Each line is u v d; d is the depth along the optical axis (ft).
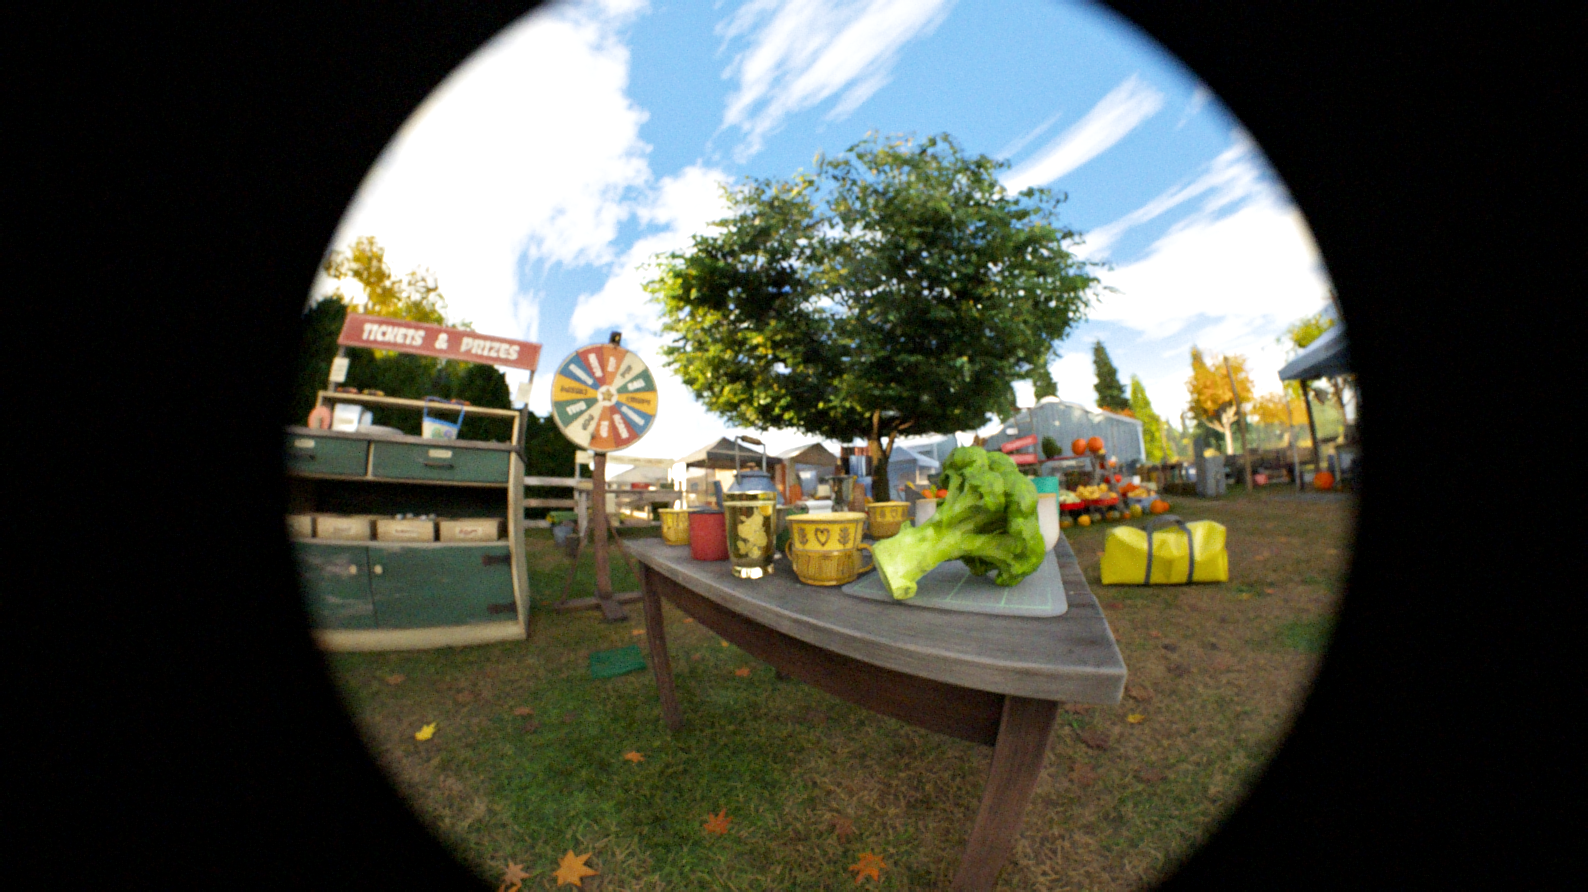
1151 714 1.150
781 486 33.620
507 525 3.856
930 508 1.744
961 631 0.584
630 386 5.396
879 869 0.747
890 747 1.767
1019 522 0.696
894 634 0.618
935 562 0.821
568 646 2.884
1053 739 1.407
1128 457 32.541
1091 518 10.207
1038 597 0.665
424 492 2.600
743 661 3.270
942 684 0.613
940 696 0.610
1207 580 2.535
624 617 4.078
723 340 21.783
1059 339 22.028
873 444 30.194
